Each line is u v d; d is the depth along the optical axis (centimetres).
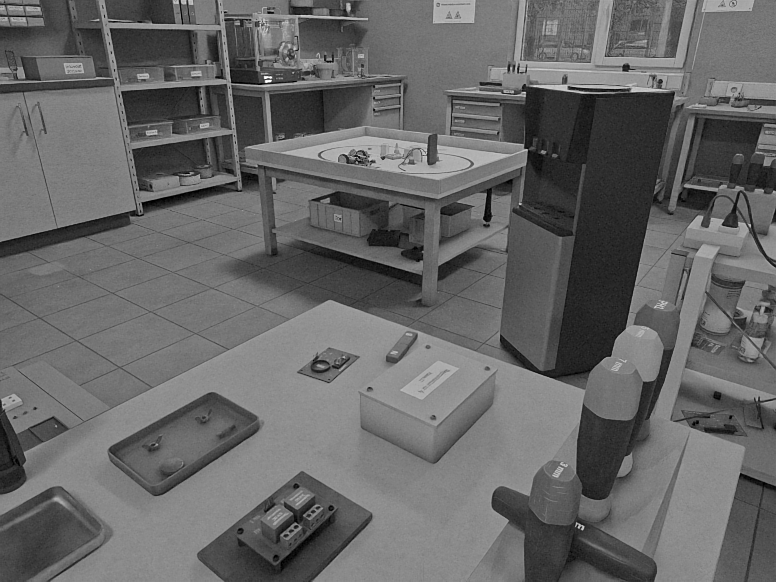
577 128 162.9
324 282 279.3
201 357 213.1
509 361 211.6
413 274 289.4
